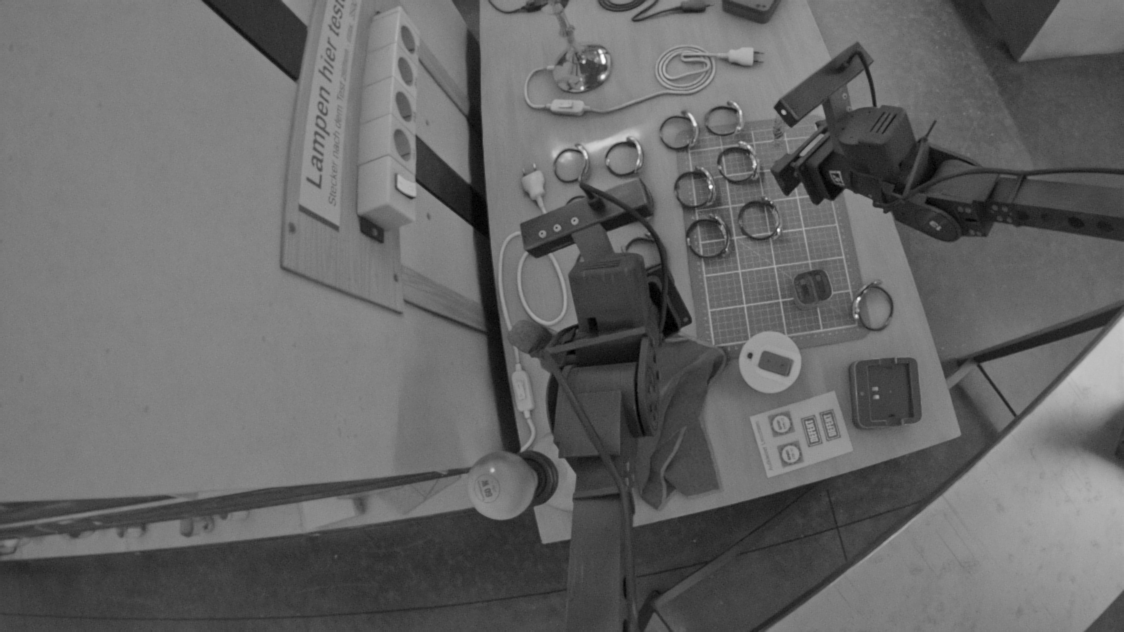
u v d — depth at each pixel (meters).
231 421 0.272
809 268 0.742
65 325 0.162
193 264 0.263
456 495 1.223
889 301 0.734
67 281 0.166
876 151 0.497
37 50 0.145
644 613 1.148
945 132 1.706
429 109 0.705
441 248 0.676
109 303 0.192
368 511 1.201
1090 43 1.738
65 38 0.162
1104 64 1.814
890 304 0.733
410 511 1.207
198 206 0.273
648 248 0.750
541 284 0.735
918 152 0.512
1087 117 1.743
